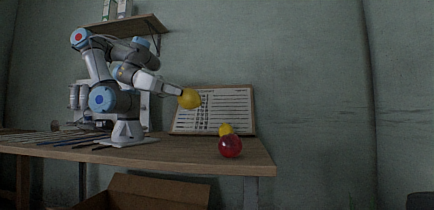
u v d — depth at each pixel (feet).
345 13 3.166
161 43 3.766
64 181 3.952
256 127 3.294
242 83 3.406
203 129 2.763
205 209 2.552
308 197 3.032
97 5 4.193
